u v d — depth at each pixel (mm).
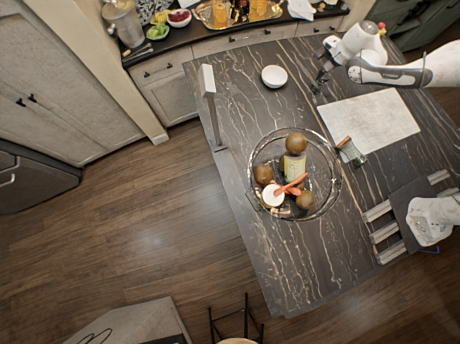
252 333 1406
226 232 1616
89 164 1771
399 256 761
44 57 713
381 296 1436
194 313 1456
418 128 911
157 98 1337
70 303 1454
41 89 830
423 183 792
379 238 746
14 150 1046
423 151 880
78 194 1701
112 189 1709
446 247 1517
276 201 729
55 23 594
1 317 1433
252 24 980
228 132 910
